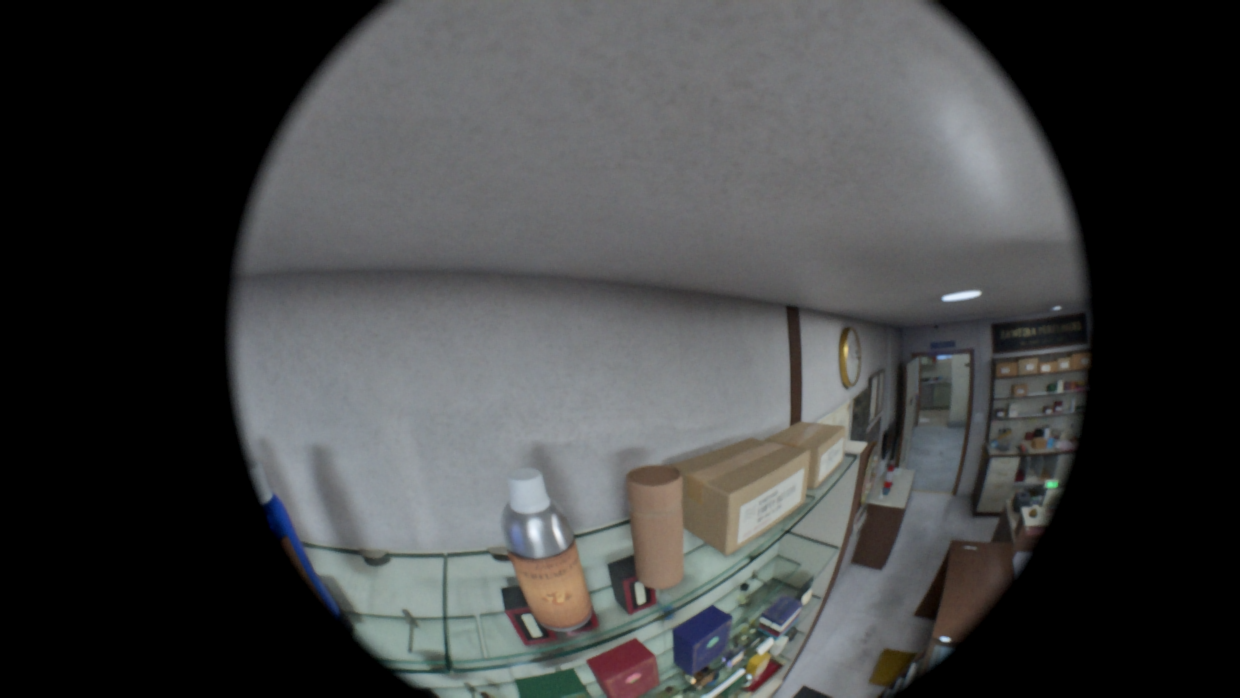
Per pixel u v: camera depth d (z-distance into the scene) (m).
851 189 0.190
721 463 0.482
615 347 0.520
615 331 0.523
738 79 0.099
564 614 0.188
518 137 0.131
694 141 0.155
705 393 0.640
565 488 0.433
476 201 0.192
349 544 0.158
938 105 0.066
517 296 0.422
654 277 0.507
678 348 0.605
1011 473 1.016
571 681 0.169
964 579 0.423
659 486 0.295
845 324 1.278
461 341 0.363
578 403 0.469
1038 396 0.991
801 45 0.068
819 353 1.032
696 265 0.442
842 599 1.296
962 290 0.537
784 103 0.111
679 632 0.306
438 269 0.335
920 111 0.078
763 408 0.771
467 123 0.105
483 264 0.351
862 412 1.395
